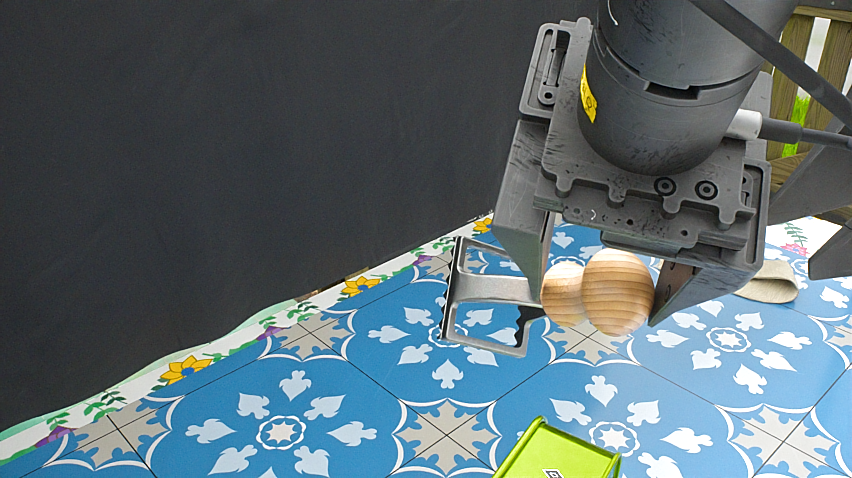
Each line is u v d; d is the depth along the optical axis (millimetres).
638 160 266
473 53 927
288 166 789
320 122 799
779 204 393
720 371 747
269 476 626
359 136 846
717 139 262
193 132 694
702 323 820
